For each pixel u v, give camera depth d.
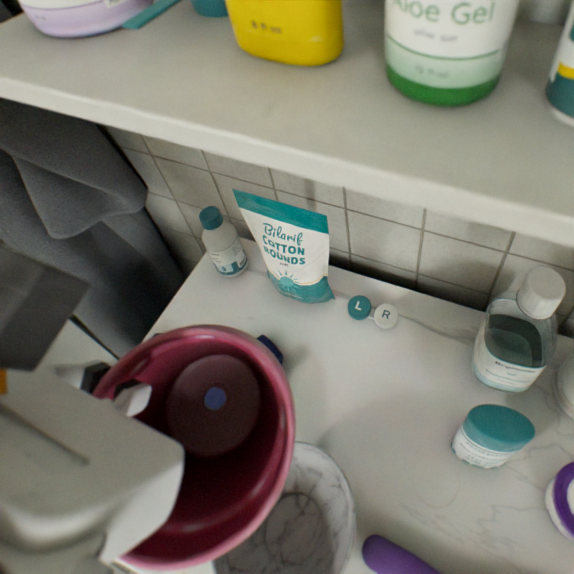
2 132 0.470
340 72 0.265
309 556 0.400
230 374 0.386
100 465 0.190
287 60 0.264
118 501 0.178
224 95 0.247
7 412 0.210
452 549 0.409
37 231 0.600
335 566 0.374
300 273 0.532
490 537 0.415
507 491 0.442
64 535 0.161
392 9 0.215
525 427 0.376
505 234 0.499
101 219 0.650
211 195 0.663
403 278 0.645
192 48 0.285
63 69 0.267
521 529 0.420
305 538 0.411
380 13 0.322
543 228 0.194
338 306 0.589
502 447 0.381
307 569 0.388
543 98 0.242
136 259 0.833
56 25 0.282
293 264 0.519
